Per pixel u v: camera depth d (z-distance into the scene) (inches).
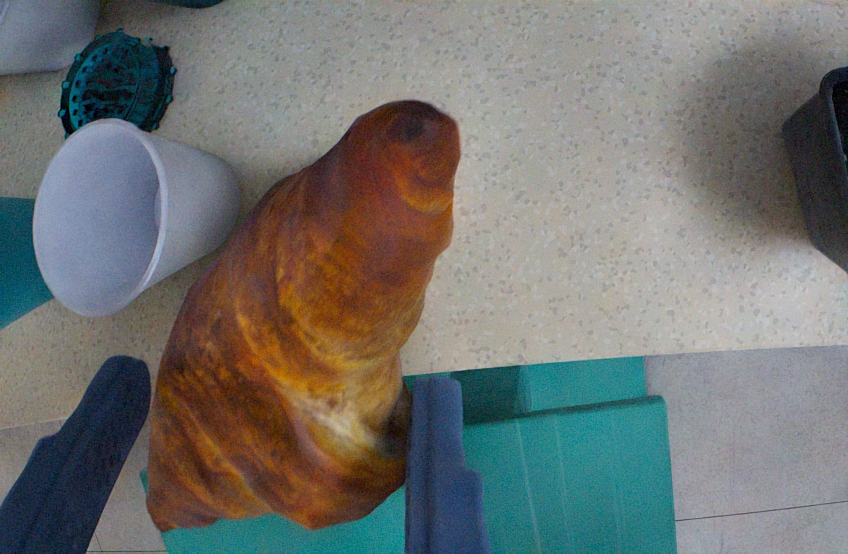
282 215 3.91
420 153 3.44
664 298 11.75
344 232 3.73
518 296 11.41
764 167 11.07
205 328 4.50
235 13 8.56
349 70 9.46
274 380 4.63
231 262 4.25
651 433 13.85
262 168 9.84
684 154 10.84
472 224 10.84
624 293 11.63
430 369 11.68
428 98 9.90
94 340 10.30
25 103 7.95
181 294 10.38
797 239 11.63
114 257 8.37
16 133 8.15
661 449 14.01
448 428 5.31
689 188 11.08
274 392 4.65
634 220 11.18
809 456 46.43
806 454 46.34
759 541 48.50
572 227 11.09
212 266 4.72
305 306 4.06
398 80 9.69
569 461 13.85
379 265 3.93
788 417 45.11
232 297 4.31
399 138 3.35
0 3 5.70
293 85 9.37
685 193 11.10
